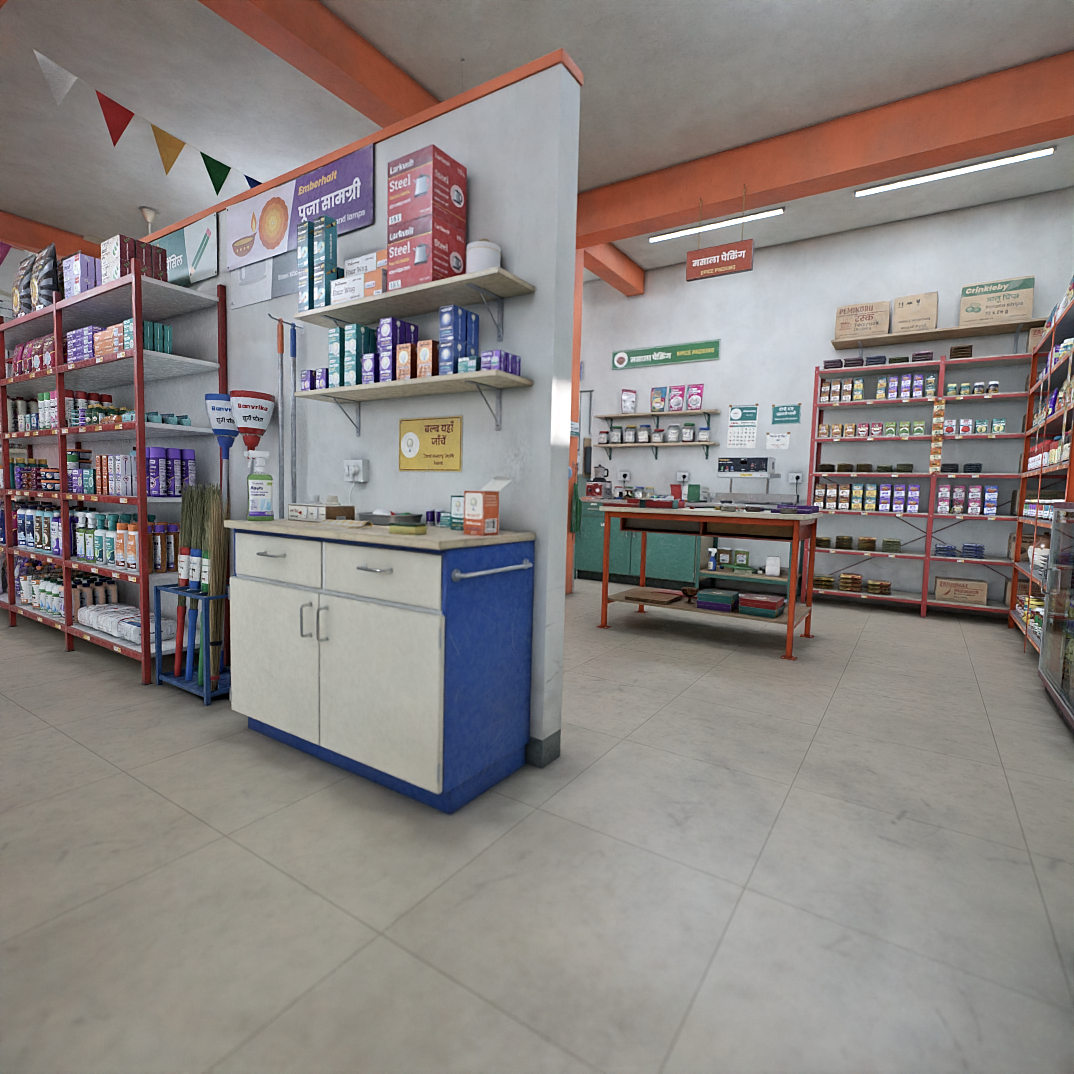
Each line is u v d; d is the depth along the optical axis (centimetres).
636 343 636.7
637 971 115.4
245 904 130.8
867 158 359.4
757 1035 102.4
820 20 292.5
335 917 127.6
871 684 297.5
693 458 608.6
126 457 280.7
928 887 142.7
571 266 193.4
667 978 113.9
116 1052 96.3
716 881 142.8
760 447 571.7
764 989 111.9
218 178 340.4
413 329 210.2
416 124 213.7
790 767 204.0
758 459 525.5
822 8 285.3
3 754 198.1
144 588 265.5
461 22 299.8
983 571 481.0
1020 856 156.2
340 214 237.1
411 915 128.8
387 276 200.1
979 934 127.7
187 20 303.3
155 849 149.4
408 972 113.7
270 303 268.4
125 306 298.2
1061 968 118.9
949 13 286.2
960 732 238.9
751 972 115.9
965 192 451.7
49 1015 102.6
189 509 268.3
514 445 197.6
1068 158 403.7
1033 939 126.6
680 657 337.3
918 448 501.2
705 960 118.5
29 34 315.8
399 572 168.5
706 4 284.8
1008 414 467.2
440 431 215.0
